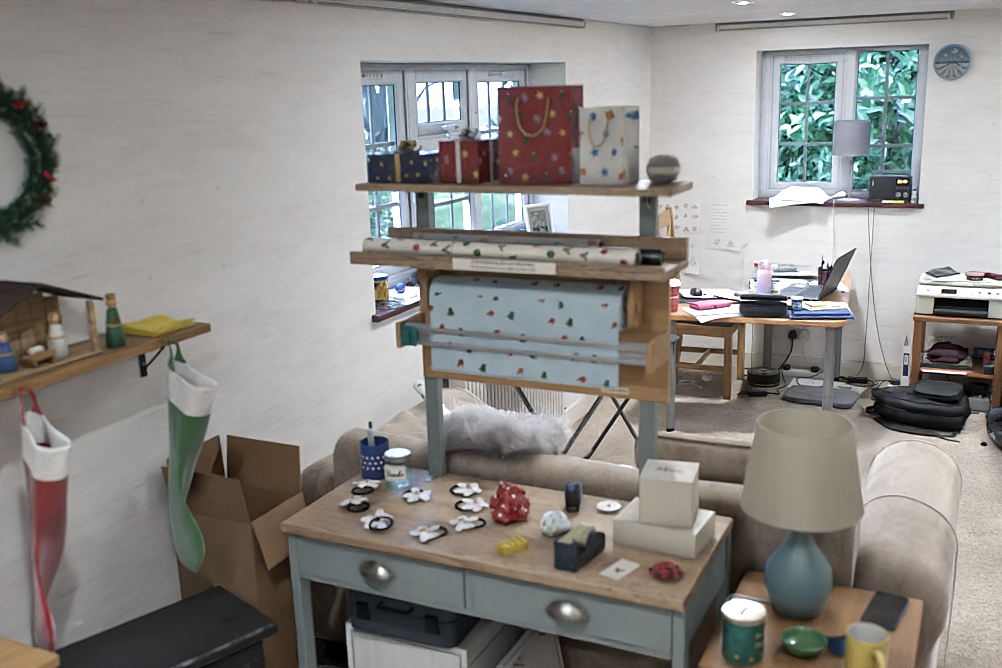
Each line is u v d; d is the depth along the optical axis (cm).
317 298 327.0
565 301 234.9
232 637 233.9
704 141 614.1
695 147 617.3
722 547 238.4
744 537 246.2
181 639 233.8
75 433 242.8
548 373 240.3
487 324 244.7
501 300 241.9
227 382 290.8
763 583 238.5
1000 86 538.8
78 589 247.3
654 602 208.7
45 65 227.2
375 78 382.9
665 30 608.9
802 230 601.0
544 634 262.6
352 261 248.1
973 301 545.6
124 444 257.2
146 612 268.7
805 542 219.8
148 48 254.2
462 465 279.1
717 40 597.0
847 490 209.2
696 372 627.8
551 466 269.0
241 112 287.3
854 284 595.1
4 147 219.4
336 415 341.9
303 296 320.2
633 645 216.2
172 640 233.5
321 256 327.2
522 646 256.7
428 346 265.9
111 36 243.4
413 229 259.7
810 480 207.3
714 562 231.9
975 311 527.8
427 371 267.9
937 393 509.8
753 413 548.4
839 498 208.3
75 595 246.6
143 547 265.9
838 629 217.8
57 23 229.2
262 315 302.6
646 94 615.4
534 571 220.5
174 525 250.3
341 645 322.9
